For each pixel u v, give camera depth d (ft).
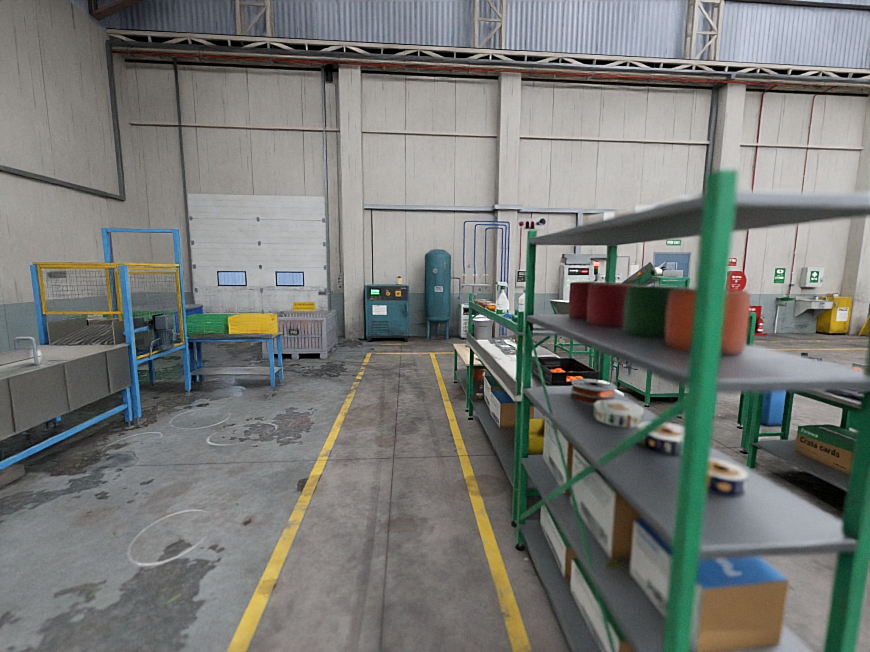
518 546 7.519
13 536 7.752
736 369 3.149
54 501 8.922
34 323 20.890
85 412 14.428
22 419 9.345
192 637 5.657
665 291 4.438
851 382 2.915
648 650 3.577
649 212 3.402
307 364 21.964
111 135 26.394
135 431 12.781
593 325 5.589
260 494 9.259
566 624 5.319
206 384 18.028
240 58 26.921
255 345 27.320
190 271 29.578
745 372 3.056
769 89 30.875
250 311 30.407
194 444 11.867
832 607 3.292
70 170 23.163
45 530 7.936
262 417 14.067
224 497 9.127
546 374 8.302
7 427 8.994
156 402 15.559
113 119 26.473
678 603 3.047
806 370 3.133
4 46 19.380
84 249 24.149
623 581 4.371
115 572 6.854
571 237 5.304
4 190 19.356
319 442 12.066
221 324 16.475
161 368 20.853
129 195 28.088
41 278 12.552
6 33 19.479
